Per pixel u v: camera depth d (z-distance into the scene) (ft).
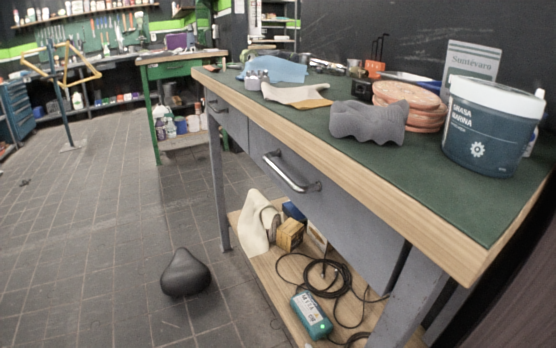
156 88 14.371
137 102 14.066
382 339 0.908
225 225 3.985
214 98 2.664
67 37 10.780
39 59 10.516
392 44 2.133
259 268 3.097
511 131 0.540
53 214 4.874
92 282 3.451
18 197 5.389
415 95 1.005
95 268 3.702
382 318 0.896
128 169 6.752
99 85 12.730
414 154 0.758
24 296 2.995
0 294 2.918
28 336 2.474
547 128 1.121
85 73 12.081
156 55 5.716
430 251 0.525
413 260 0.724
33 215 4.782
